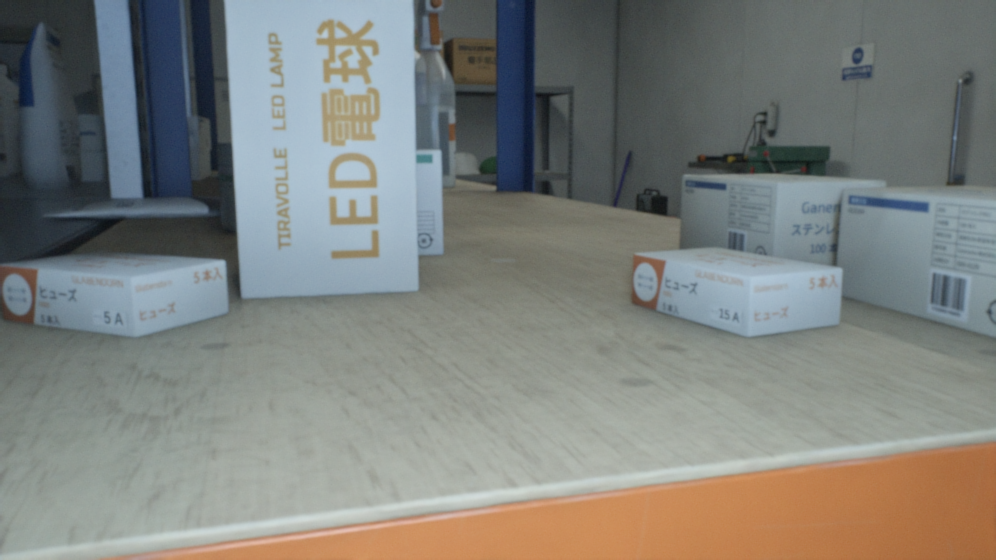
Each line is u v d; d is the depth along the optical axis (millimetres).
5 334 278
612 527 158
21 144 1123
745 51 4568
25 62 1105
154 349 257
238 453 171
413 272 355
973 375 229
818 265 293
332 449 173
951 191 319
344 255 347
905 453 177
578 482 157
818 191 401
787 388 217
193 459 168
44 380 224
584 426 187
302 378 226
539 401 206
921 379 225
